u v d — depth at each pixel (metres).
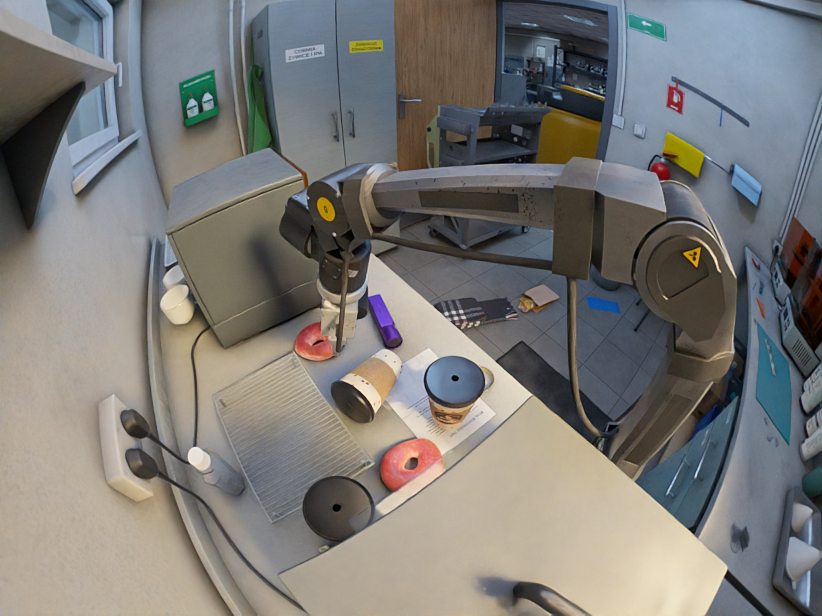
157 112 1.060
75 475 0.126
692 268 0.110
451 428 0.486
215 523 0.347
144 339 0.572
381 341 0.625
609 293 2.028
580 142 2.518
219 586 0.234
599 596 0.083
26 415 0.081
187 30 0.813
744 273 1.136
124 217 0.625
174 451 0.405
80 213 0.318
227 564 0.298
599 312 1.896
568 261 0.156
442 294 2.024
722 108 0.754
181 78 1.029
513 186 0.173
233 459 0.437
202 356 0.589
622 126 1.548
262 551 0.330
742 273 1.118
